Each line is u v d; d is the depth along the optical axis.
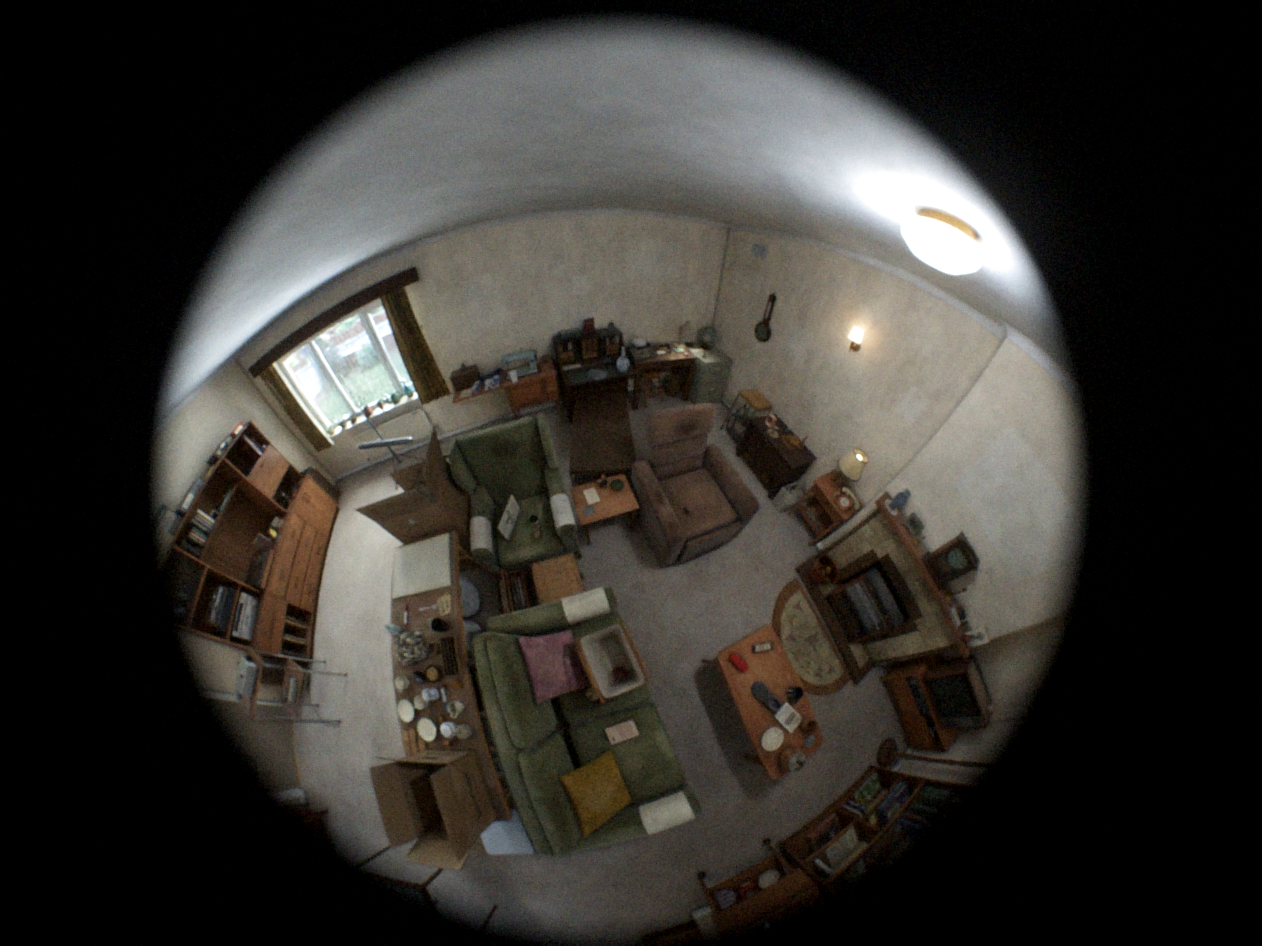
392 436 2.729
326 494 2.149
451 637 1.094
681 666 1.649
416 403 2.634
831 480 1.997
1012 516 0.423
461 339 2.332
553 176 0.636
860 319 1.333
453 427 3.144
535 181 0.669
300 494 1.684
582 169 0.583
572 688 1.137
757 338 2.541
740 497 1.916
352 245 0.580
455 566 1.383
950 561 0.802
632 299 2.674
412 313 1.748
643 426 3.272
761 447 2.528
